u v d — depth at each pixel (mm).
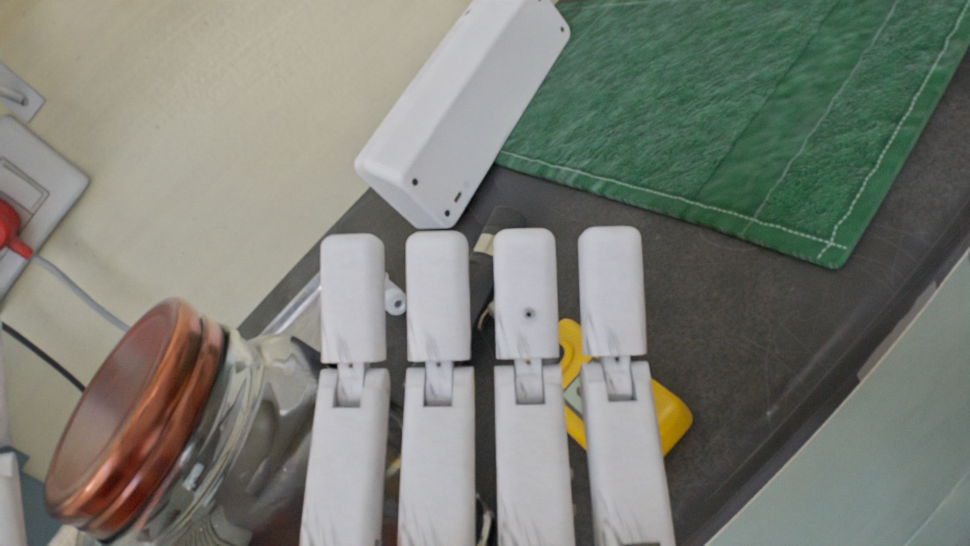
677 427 208
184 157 479
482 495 256
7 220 415
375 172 376
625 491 119
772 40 308
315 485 122
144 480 163
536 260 136
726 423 206
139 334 209
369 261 138
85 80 424
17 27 387
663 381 234
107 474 157
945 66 223
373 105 522
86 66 420
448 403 136
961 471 340
